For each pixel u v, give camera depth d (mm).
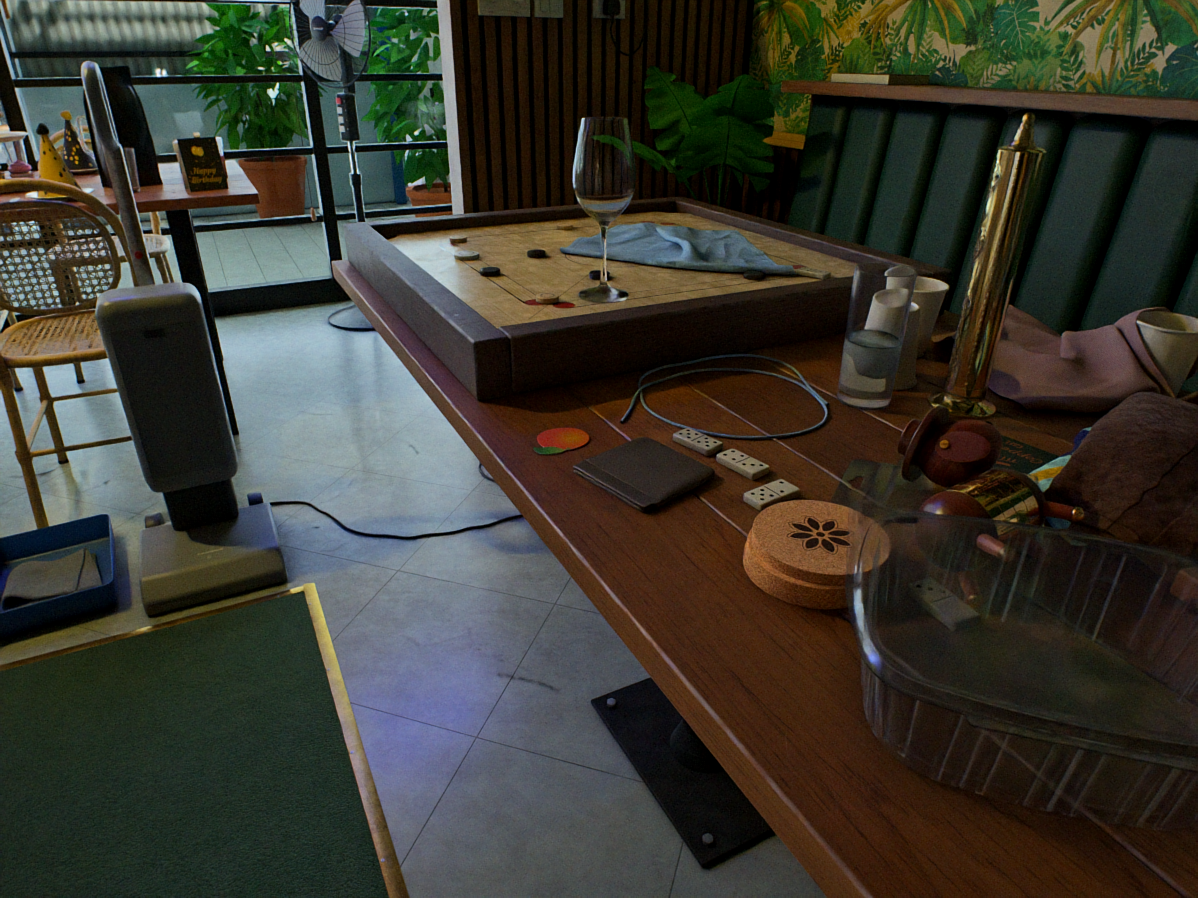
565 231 1447
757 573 553
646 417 817
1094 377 843
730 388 891
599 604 571
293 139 5948
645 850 1177
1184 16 1360
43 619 1609
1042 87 1618
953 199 1730
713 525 629
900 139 1840
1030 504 543
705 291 1078
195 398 1665
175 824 1202
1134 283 1411
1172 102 1259
